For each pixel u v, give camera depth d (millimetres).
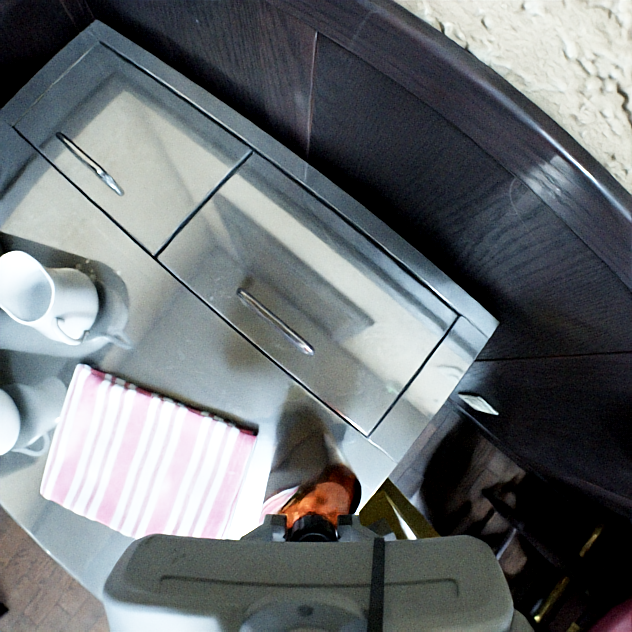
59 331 347
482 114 241
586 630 566
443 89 246
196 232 456
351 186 496
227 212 462
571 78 190
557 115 218
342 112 371
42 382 424
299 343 411
